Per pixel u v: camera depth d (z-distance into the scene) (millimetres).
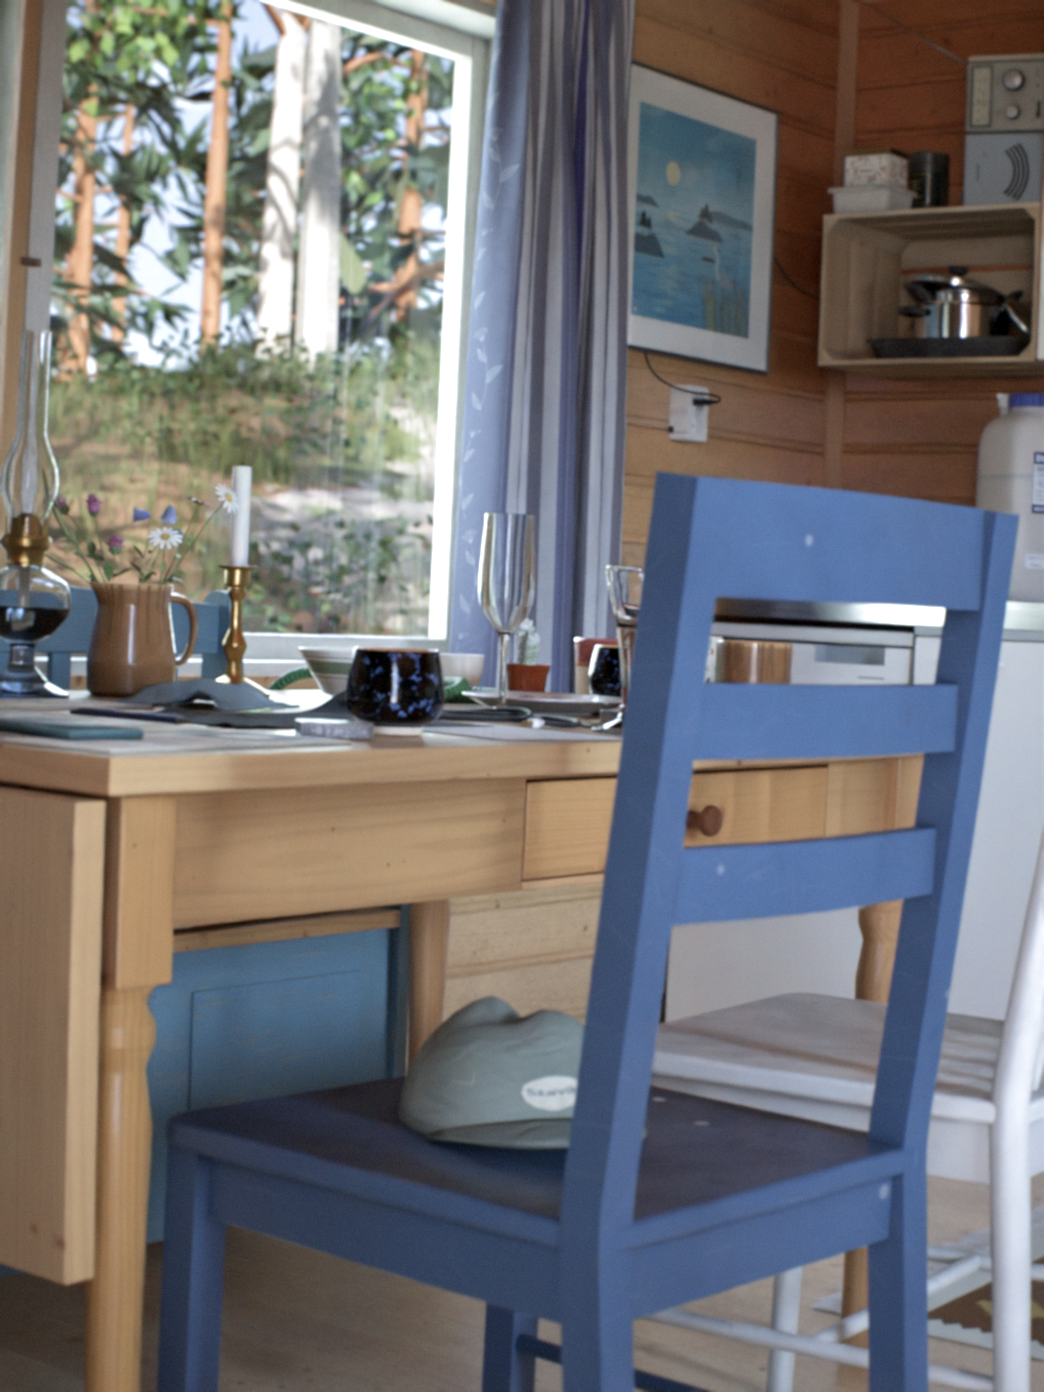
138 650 2579
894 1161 1811
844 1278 2710
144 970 1774
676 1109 1937
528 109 3960
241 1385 2543
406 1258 1671
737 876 1603
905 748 1726
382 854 2005
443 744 2011
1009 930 4076
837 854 1679
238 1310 2818
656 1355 2718
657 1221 1590
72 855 1667
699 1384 2618
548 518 4060
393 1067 3157
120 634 2579
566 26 4053
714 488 1506
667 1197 1641
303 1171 1718
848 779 2601
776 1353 2561
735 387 4693
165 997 2836
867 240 4741
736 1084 2145
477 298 3995
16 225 3266
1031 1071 2006
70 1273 1681
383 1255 1686
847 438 4963
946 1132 2044
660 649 1512
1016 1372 2003
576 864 2218
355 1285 2950
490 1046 1805
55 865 1679
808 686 1621
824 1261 3151
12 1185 1713
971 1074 2132
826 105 4905
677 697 1513
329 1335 2739
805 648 4331
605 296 4119
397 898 2024
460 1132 1767
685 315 4510
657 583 1514
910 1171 1832
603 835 2249
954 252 4789
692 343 4530
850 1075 2109
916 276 4551
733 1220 1657
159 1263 2999
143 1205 1791
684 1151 1786
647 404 4463
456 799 2078
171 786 1735
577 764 2121
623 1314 1563
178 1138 1802
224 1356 2639
